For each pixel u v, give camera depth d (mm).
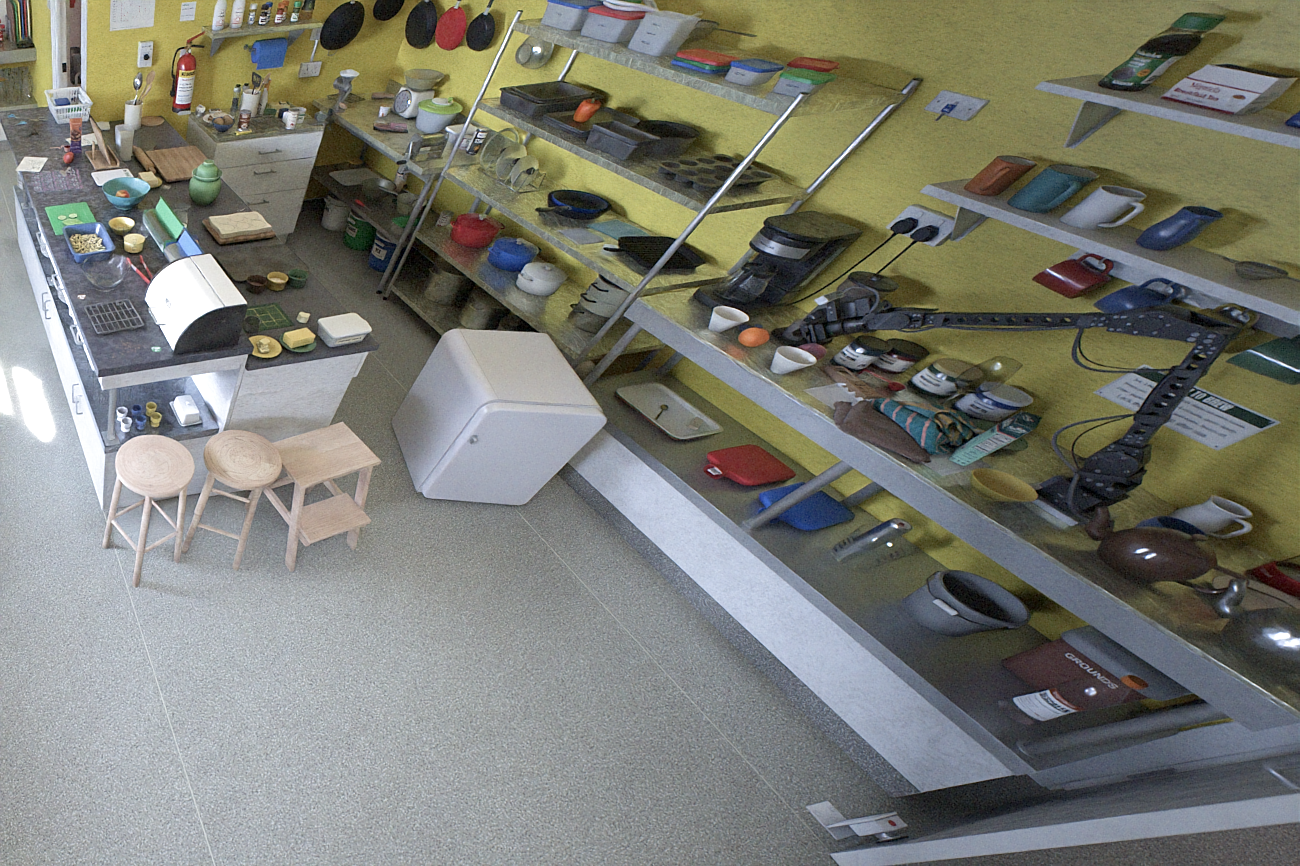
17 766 2137
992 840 1530
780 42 2288
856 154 2145
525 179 3082
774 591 2177
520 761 2081
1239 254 1531
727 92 2109
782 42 2282
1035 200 1725
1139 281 1659
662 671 2272
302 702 2248
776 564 2153
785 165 2331
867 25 2070
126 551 2741
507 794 2015
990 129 1863
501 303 3401
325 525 2502
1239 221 1524
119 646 2430
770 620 2203
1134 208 1657
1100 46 1666
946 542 2089
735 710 2166
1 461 3159
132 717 2237
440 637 2400
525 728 2154
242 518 2841
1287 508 1525
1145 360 1678
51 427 3320
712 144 2541
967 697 1802
